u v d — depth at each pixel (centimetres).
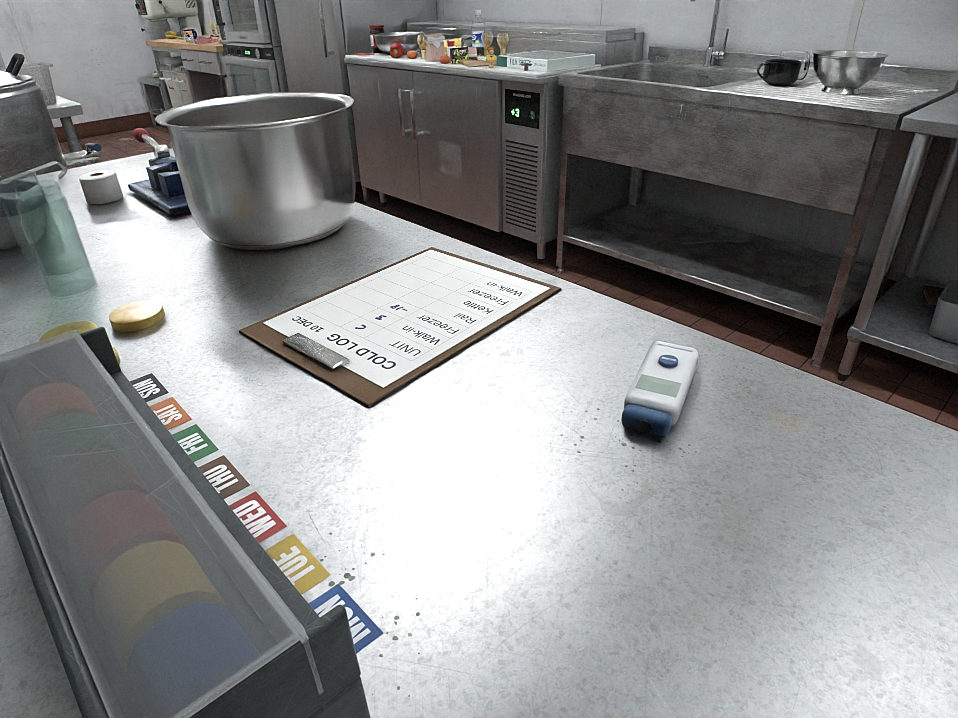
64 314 75.2
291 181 84.5
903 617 36.8
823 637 35.9
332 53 351.6
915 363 224.5
